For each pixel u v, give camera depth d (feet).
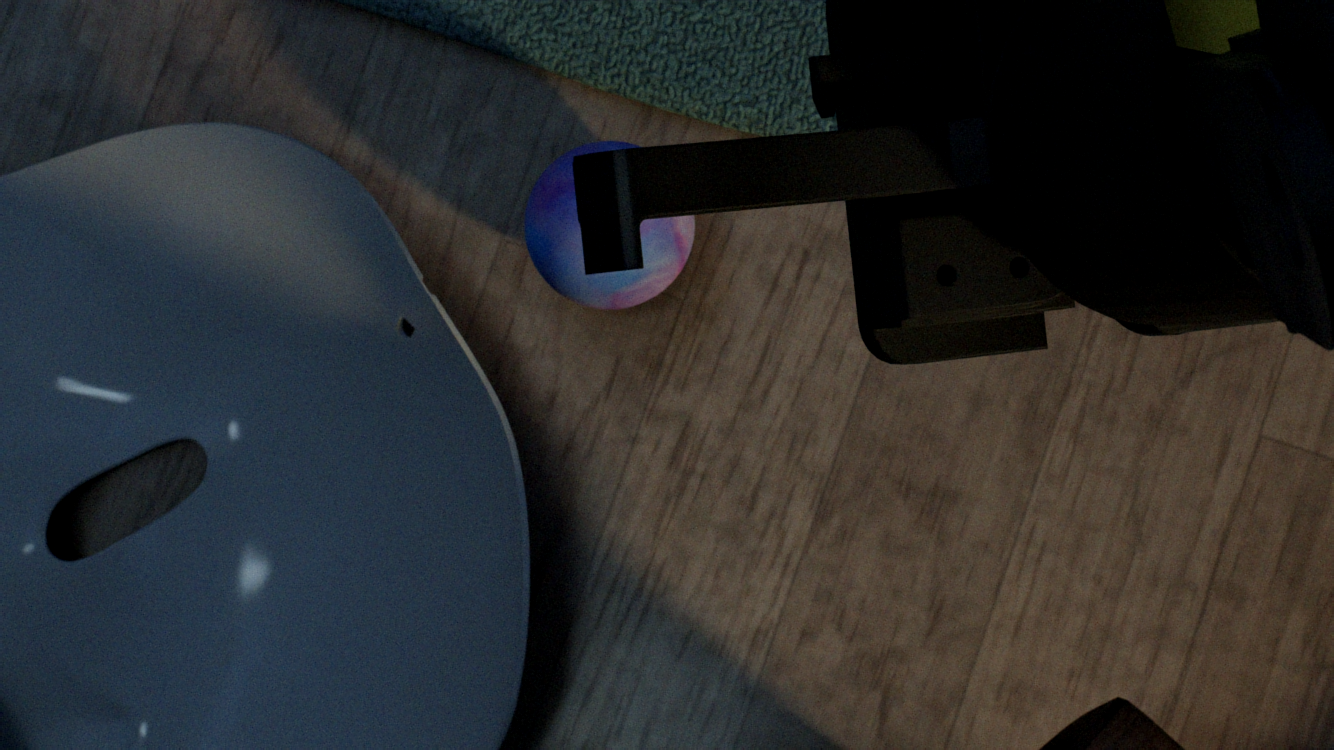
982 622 2.428
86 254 2.462
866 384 2.460
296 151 2.388
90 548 2.459
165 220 2.437
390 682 2.392
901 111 1.691
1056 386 2.456
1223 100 1.277
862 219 1.718
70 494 2.466
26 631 2.400
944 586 2.434
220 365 2.454
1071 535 2.437
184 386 2.465
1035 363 2.459
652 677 2.430
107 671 2.414
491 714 2.326
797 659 2.428
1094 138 1.565
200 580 2.441
